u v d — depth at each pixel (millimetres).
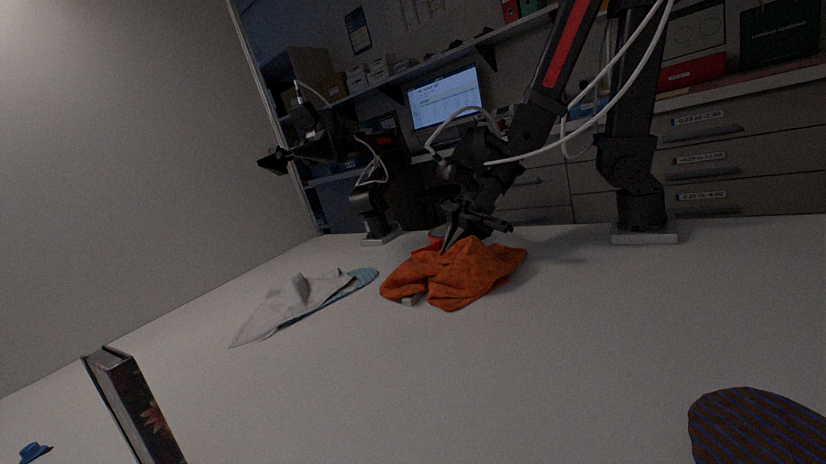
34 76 633
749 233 431
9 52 610
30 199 619
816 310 290
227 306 708
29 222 617
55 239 642
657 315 337
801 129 997
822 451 190
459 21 2028
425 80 2303
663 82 1412
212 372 469
